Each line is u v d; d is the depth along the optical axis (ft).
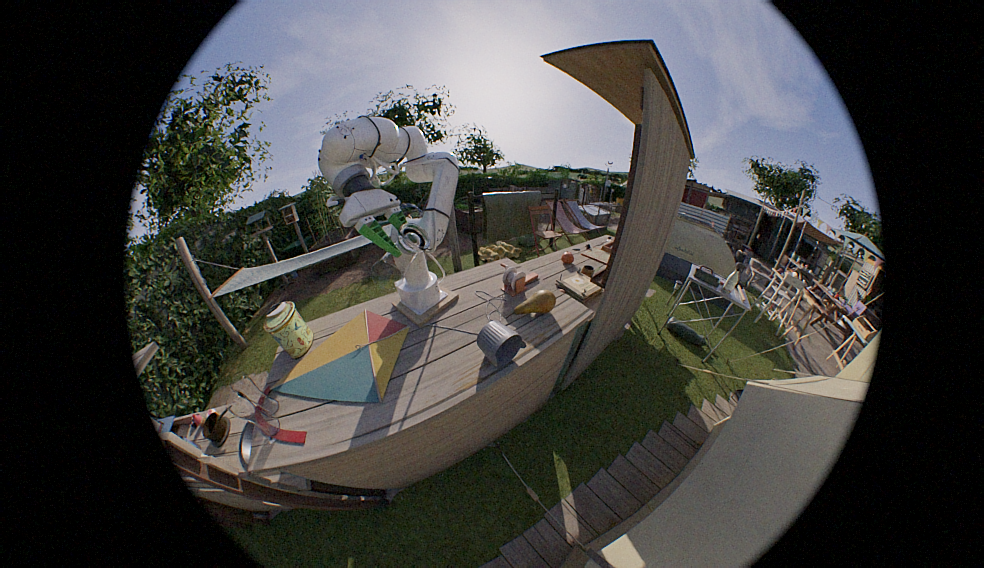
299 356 1.075
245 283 2.696
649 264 2.905
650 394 3.127
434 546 0.948
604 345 3.559
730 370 2.866
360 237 5.831
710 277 3.344
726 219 8.462
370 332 1.459
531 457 2.411
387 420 0.845
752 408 0.959
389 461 1.010
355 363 1.151
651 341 4.486
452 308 1.838
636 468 1.875
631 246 1.633
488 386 1.124
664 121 1.083
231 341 2.744
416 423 0.863
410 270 1.556
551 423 2.956
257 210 5.502
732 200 13.395
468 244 11.741
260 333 3.862
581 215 13.046
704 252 6.008
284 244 8.678
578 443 2.546
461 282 2.285
